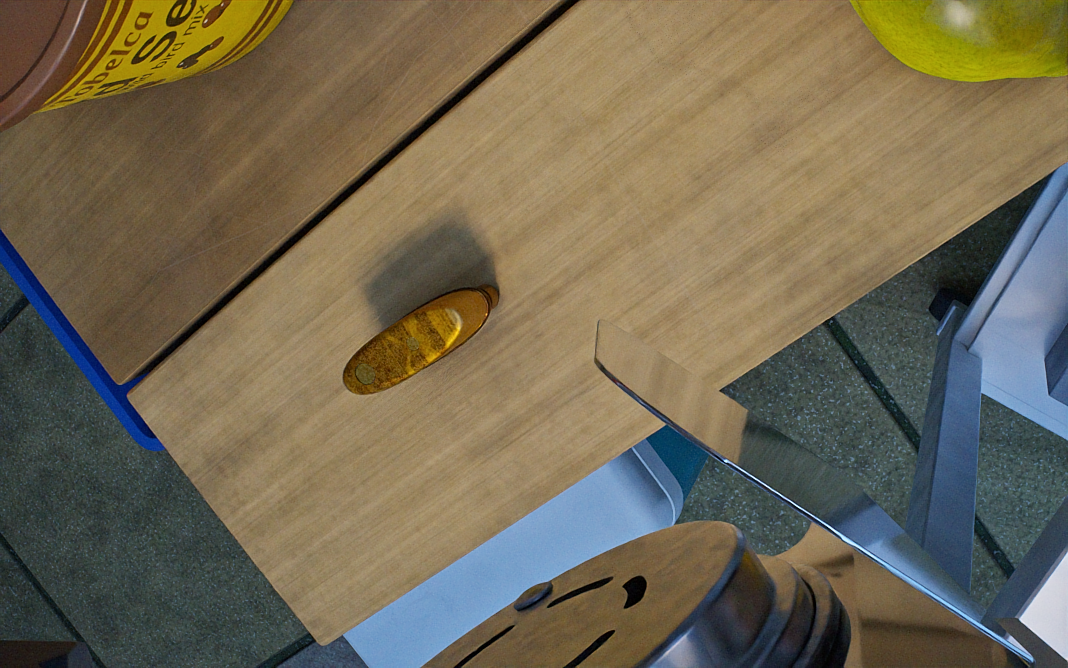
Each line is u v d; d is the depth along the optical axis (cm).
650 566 11.2
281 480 50.6
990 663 8.1
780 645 9.4
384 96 44.3
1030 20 31.8
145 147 47.6
